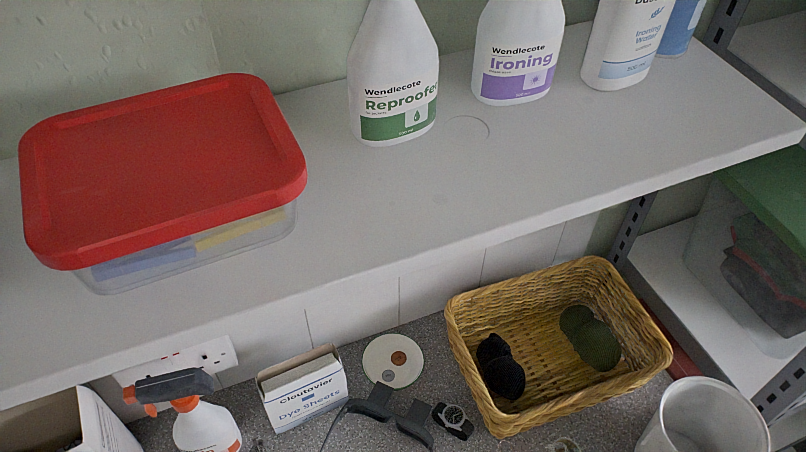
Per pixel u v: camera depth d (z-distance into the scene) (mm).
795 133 572
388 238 478
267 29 546
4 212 491
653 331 904
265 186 417
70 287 444
